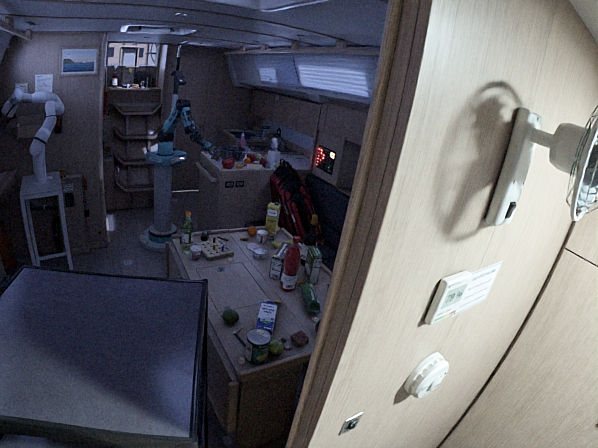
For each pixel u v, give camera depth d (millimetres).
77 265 2644
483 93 336
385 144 302
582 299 809
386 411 624
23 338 667
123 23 1759
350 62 2052
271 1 1132
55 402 548
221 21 1654
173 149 3076
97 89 2374
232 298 1523
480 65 314
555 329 888
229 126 4524
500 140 396
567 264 852
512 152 404
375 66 1865
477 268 527
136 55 4990
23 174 2314
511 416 1014
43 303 796
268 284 1671
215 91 4200
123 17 1528
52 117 1870
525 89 383
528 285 806
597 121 265
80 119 2406
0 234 2265
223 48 3710
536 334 949
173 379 690
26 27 1674
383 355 481
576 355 820
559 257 888
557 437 854
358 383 484
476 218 446
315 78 2536
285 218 2621
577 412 805
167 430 570
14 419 481
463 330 636
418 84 262
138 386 649
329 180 2850
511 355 1033
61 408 541
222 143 4357
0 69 1878
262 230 2063
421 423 860
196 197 4483
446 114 318
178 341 800
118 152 3723
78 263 2673
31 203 2445
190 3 1193
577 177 292
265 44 2706
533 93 400
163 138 2791
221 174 2637
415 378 578
